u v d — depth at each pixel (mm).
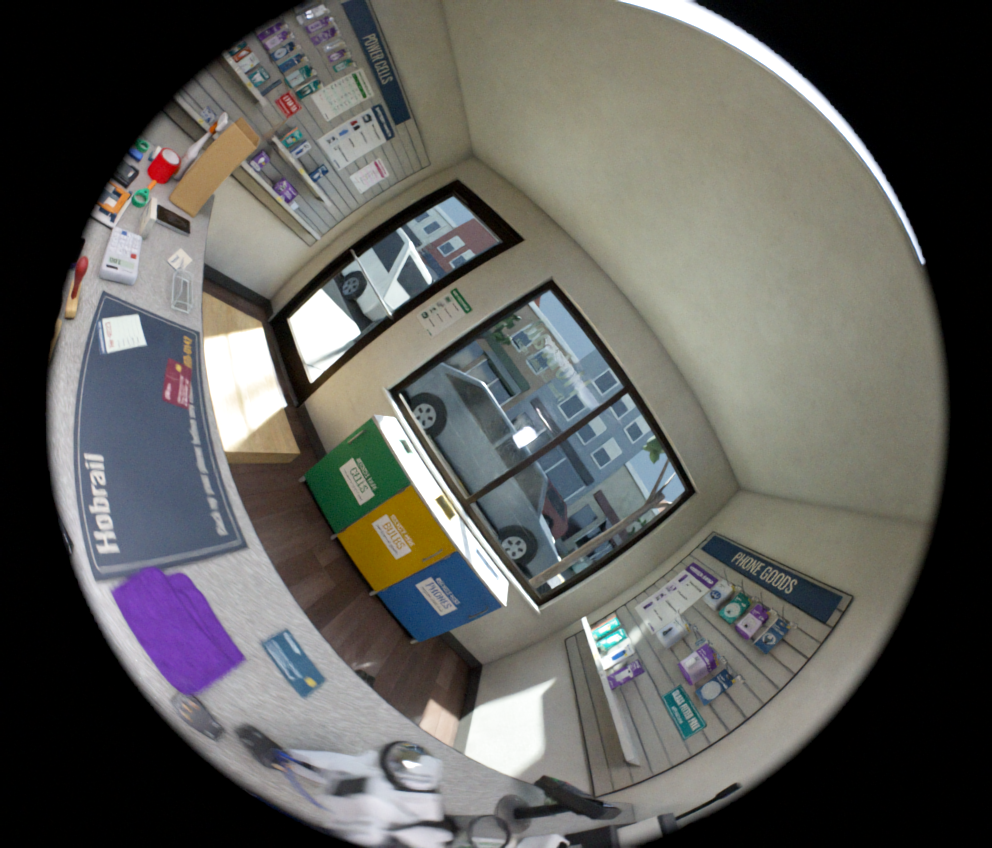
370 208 1894
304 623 247
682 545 1560
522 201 1838
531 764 545
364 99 882
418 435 1799
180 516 162
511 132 1296
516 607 1614
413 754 155
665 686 665
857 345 355
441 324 1791
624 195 1071
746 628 613
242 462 1084
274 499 1190
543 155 1292
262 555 261
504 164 1699
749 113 216
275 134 721
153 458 150
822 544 580
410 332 1807
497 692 1208
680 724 417
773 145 245
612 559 1643
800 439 834
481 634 1611
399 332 1813
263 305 1933
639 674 795
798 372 723
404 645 1289
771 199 421
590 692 892
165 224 181
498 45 576
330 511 1426
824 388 597
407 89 970
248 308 1702
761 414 1078
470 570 1346
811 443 760
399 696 920
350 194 1616
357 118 1008
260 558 255
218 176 261
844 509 554
